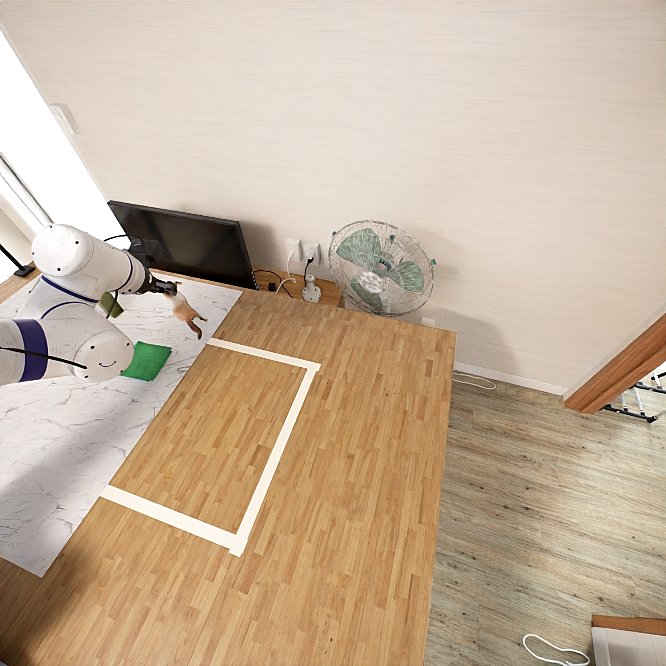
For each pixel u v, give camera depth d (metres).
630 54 0.862
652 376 2.021
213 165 1.534
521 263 1.409
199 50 1.185
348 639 0.647
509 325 1.690
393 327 1.160
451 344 1.103
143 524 0.790
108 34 1.244
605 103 0.948
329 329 1.164
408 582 0.701
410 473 0.843
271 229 1.717
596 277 1.349
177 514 0.801
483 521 1.556
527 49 0.916
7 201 2.304
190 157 1.542
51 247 0.567
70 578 0.726
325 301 1.757
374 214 1.458
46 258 0.566
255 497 0.819
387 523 0.773
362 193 1.400
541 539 1.502
